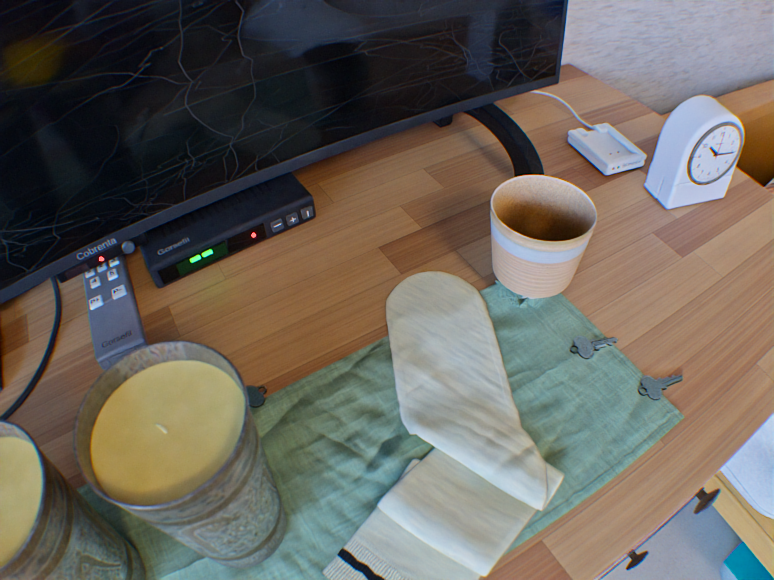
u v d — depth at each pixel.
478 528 0.328
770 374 0.400
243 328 0.457
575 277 0.479
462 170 0.587
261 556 0.319
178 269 0.480
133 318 0.444
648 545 1.229
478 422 0.380
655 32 0.826
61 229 0.394
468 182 0.573
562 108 0.676
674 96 0.988
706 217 0.530
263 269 0.501
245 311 0.469
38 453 0.221
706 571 1.160
